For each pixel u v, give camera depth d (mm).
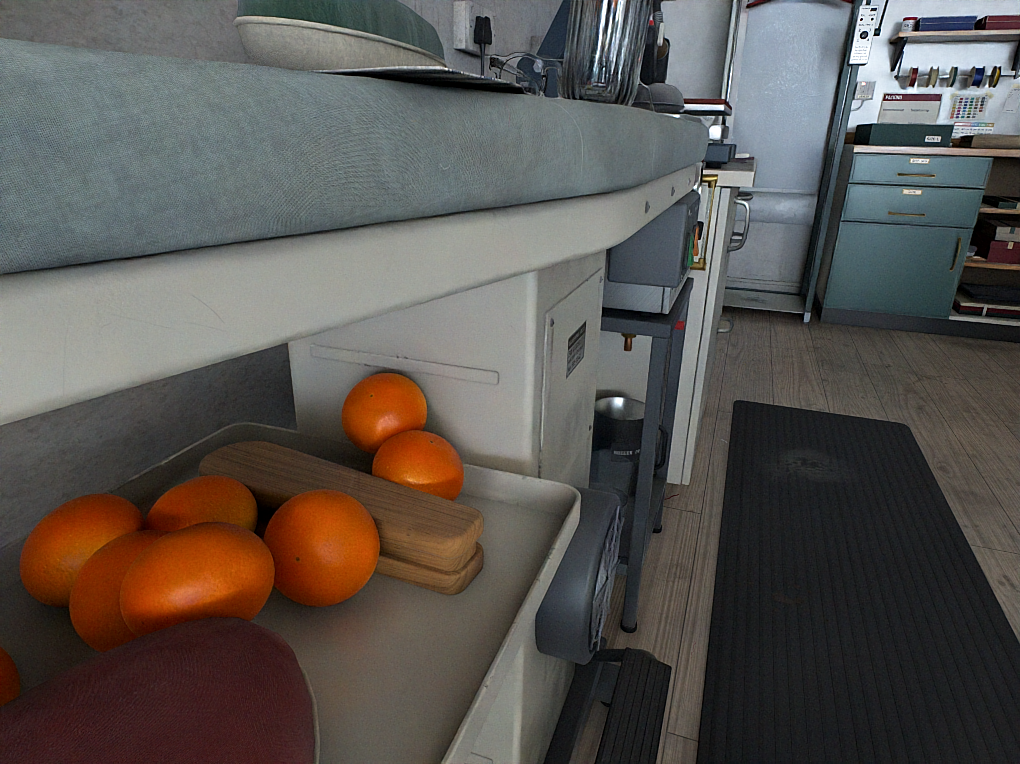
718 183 1300
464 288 283
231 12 779
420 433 515
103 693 249
